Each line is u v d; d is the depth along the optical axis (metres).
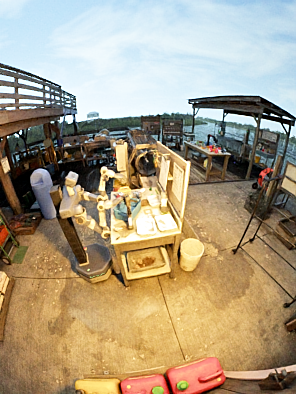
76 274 1.785
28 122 2.917
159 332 1.227
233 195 3.700
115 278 1.802
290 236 1.917
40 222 2.652
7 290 1.196
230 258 2.057
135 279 1.808
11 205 2.510
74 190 1.355
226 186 4.140
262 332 1.036
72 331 1.114
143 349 1.055
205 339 1.121
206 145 4.684
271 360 0.689
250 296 1.486
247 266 1.897
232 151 6.744
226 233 2.527
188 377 0.471
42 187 2.405
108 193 3.726
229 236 2.460
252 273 1.781
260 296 1.453
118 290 1.656
